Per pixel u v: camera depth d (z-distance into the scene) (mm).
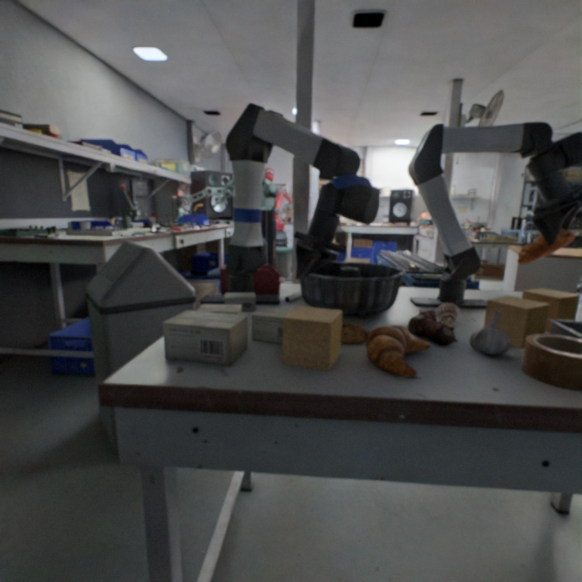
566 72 3261
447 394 469
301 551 1071
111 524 1147
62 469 1383
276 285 999
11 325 2391
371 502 1260
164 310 1488
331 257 705
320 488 1319
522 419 447
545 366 505
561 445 464
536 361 517
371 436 478
